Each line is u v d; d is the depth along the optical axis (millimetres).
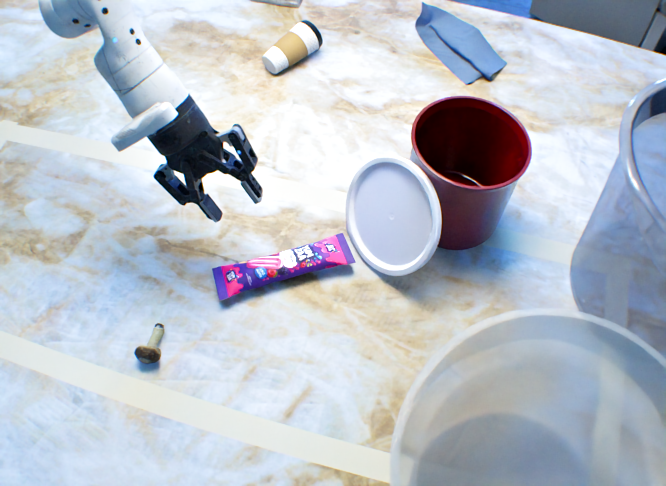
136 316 838
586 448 743
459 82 1077
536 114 1040
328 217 924
